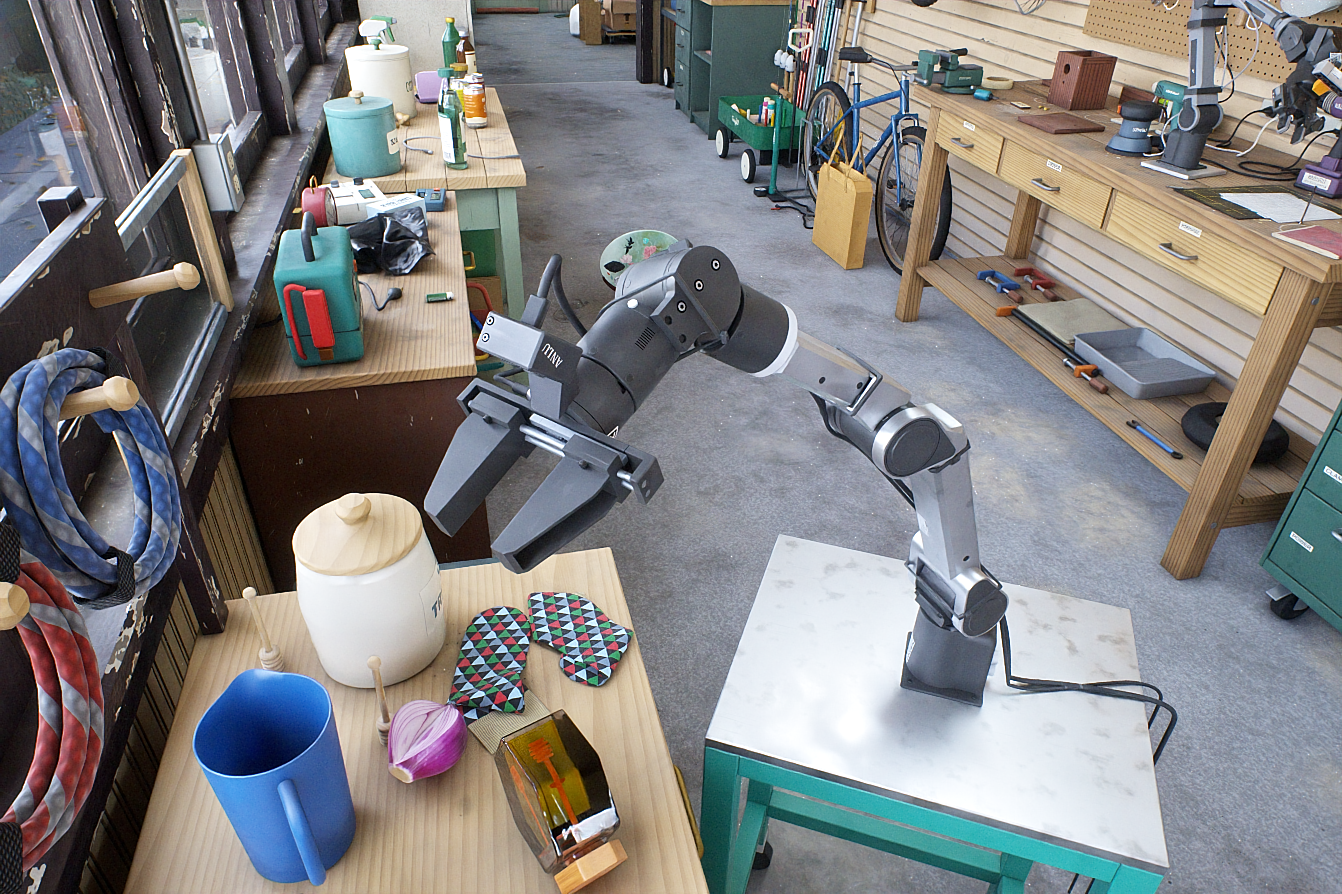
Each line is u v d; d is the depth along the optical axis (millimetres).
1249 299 1989
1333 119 2299
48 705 462
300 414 1440
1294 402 2545
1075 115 2815
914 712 964
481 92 2711
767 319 626
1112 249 3185
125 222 1031
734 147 5864
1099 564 2349
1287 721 1919
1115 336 2874
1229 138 2478
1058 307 3141
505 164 2437
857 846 1652
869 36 4795
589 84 7503
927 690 985
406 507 893
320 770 680
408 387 1460
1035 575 2307
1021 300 3187
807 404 3031
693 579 2268
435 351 1487
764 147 4987
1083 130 2620
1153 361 2757
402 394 1464
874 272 4056
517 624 977
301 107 2614
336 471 1512
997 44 3697
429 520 1613
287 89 2367
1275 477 2285
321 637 862
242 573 1431
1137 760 917
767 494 2586
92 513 972
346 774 741
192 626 1175
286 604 1000
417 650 897
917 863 1626
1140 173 2268
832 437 2855
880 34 4663
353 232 1783
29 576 456
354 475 1525
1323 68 1827
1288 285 1891
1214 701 1963
